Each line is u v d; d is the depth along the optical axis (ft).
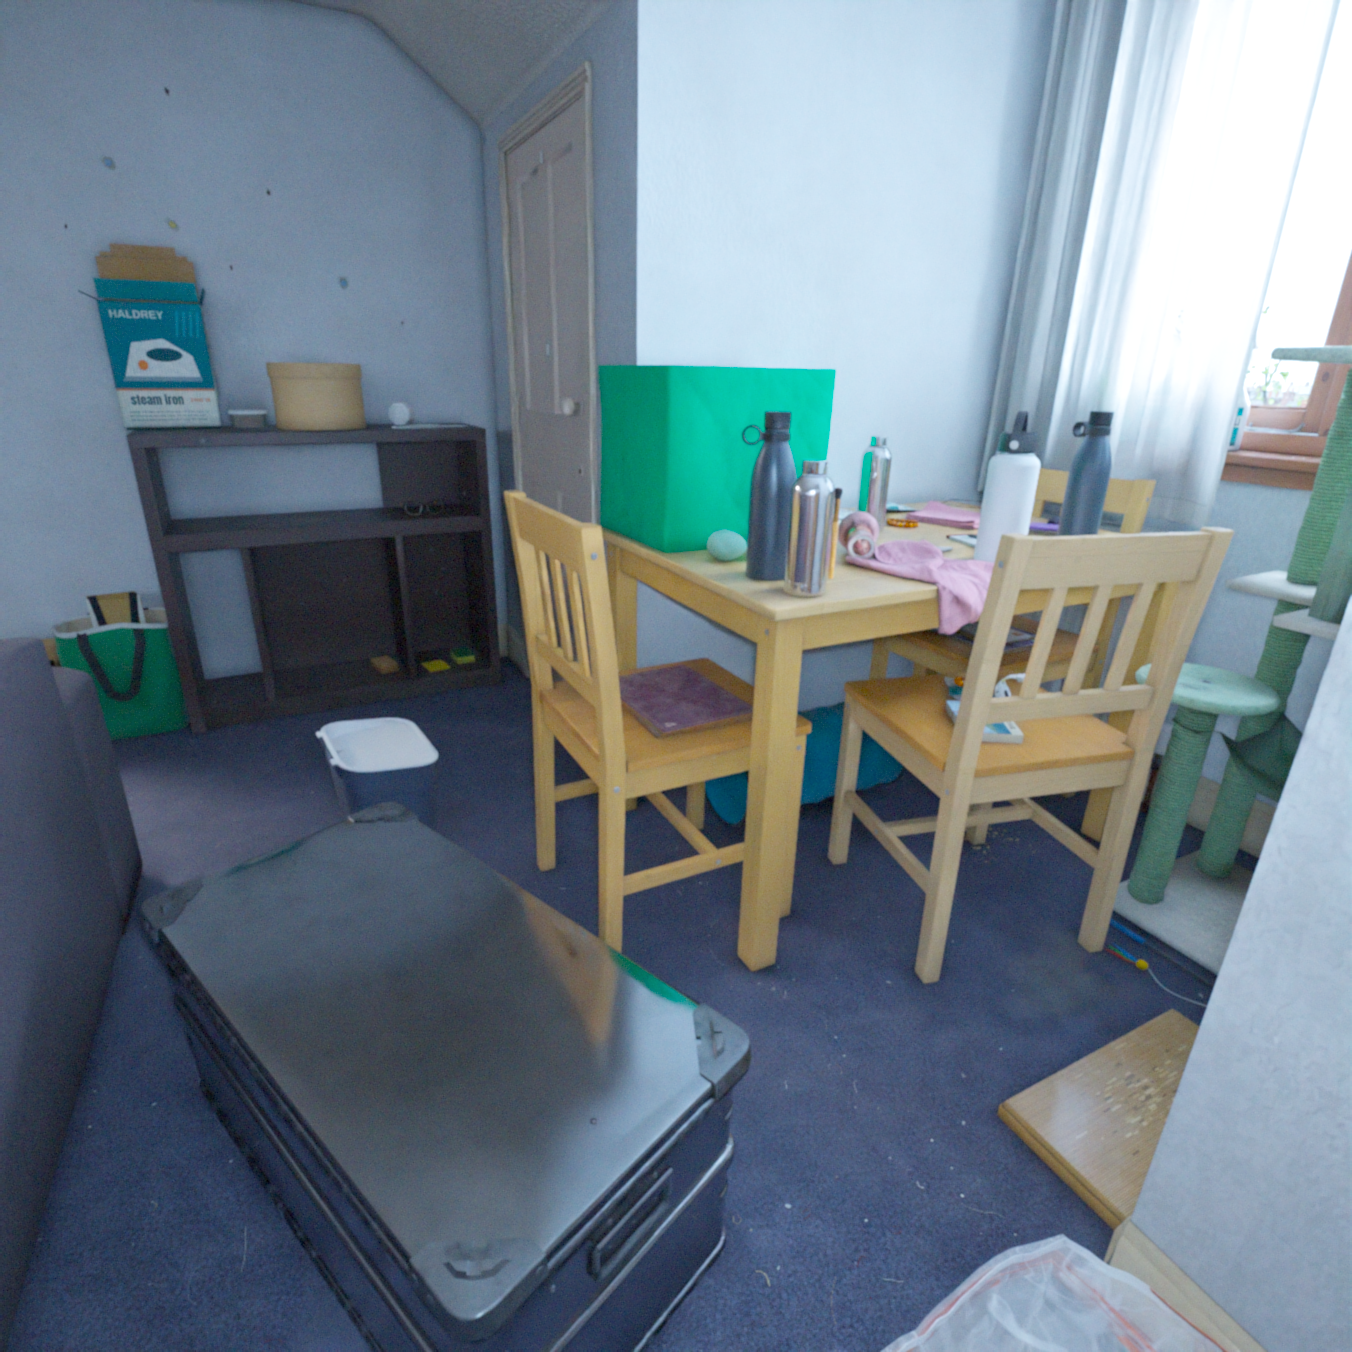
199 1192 3.536
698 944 5.159
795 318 6.219
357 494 8.842
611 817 4.461
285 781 7.089
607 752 4.299
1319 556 4.912
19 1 6.377
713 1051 2.919
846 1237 3.406
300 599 8.886
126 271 7.219
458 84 7.619
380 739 5.475
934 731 4.848
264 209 7.591
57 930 3.894
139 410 7.282
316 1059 2.861
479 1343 2.107
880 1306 3.150
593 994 3.190
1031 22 6.292
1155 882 5.427
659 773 4.538
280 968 3.293
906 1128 3.911
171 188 7.221
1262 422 6.128
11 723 3.733
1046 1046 4.408
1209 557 4.095
